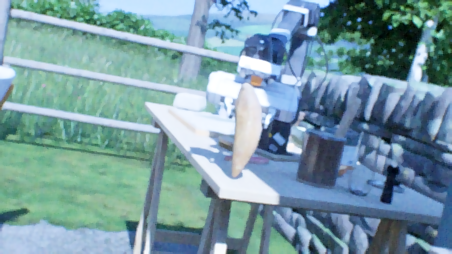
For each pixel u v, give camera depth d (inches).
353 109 50.32
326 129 59.93
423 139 96.15
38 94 255.40
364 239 103.64
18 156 161.07
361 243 104.16
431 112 95.16
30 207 119.57
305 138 50.11
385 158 105.25
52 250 99.48
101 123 173.24
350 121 50.43
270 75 46.04
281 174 52.17
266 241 87.80
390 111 104.29
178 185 165.11
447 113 88.92
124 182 156.08
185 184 168.92
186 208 142.67
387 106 104.61
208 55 178.48
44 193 131.33
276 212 144.30
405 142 101.24
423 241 88.99
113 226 118.12
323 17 323.75
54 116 169.35
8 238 100.88
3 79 80.56
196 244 94.80
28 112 167.22
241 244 97.03
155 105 89.75
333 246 112.00
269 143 61.94
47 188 135.78
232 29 785.69
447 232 24.25
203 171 47.91
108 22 1225.94
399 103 102.53
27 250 97.32
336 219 114.11
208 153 55.53
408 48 334.23
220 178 45.12
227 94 46.22
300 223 128.69
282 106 46.26
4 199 121.36
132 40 171.46
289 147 70.36
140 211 132.36
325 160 48.97
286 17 56.20
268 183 46.94
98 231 113.68
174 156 196.12
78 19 1168.91
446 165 88.09
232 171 45.01
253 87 47.59
